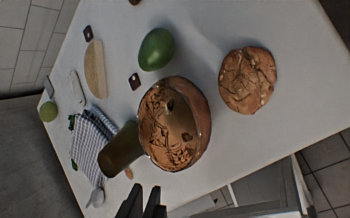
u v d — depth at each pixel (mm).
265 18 302
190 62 387
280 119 318
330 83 274
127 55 475
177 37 392
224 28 339
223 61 334
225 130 374
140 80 467
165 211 139
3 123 775
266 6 298
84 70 538
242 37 326
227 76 328
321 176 1013
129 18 449
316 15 269
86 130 532
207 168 413
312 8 269
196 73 384
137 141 451
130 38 459
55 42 788
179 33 388
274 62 298
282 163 599
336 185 985
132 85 471
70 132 699
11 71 762
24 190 733
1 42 641
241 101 322
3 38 635
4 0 549
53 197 794
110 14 479
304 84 291
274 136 328
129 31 457
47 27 707
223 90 338
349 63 261
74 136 548
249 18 314
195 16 363
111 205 646
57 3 657
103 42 512
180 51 394
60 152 775
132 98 494
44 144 855
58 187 823
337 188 986
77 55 586
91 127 521
